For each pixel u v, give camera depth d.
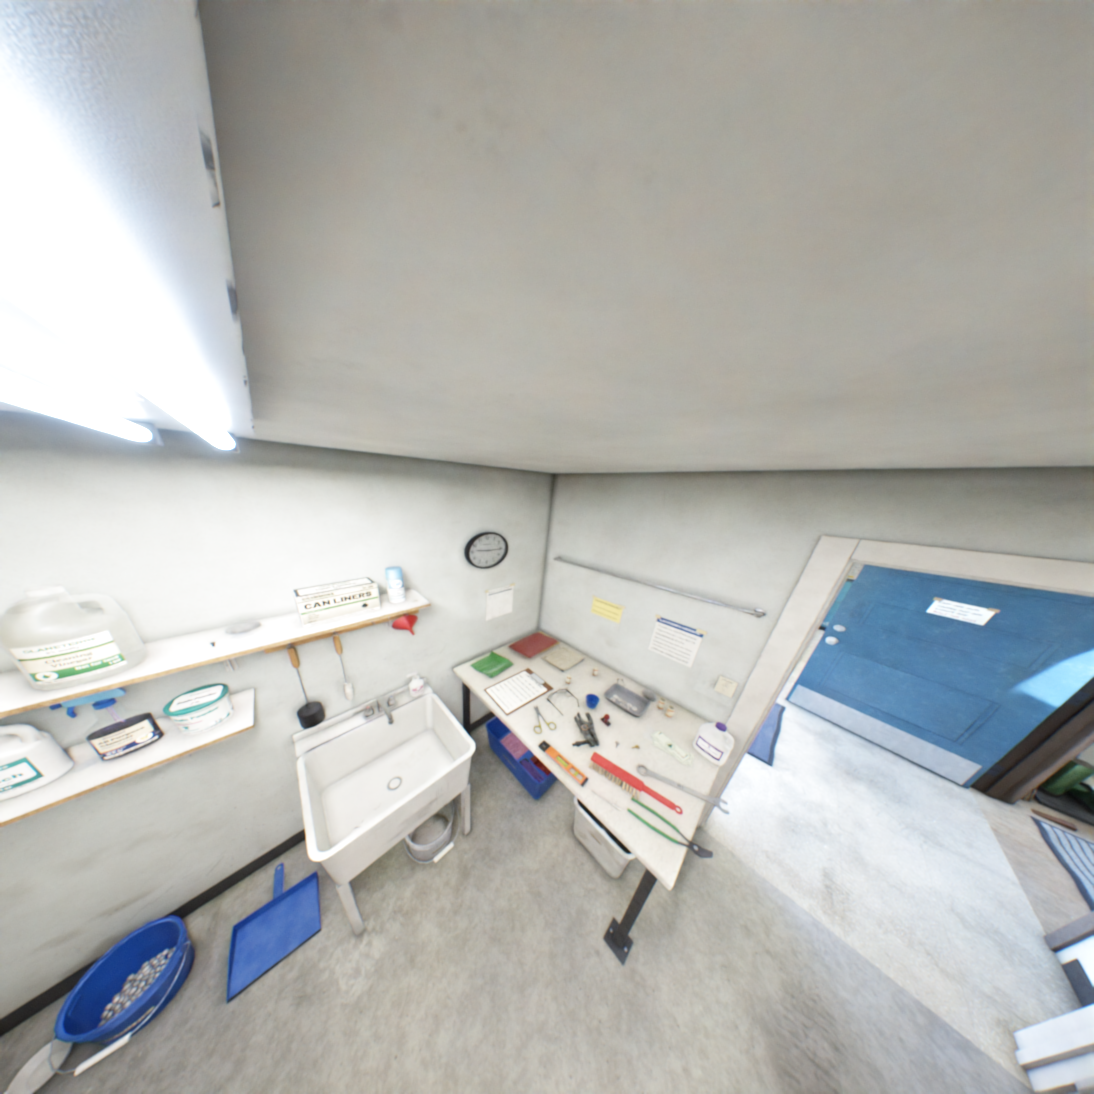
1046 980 1.048
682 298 0.153
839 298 0.148
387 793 1.204
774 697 1.121
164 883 1.019
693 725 1.305
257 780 1.121
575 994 0.973
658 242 0.120
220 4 0.065
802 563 0.979
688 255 0.126
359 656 1.243
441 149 0.091
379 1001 0.942
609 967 1.031
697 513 1.188
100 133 0.064
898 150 0.085
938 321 0.162
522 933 1.101
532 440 0.612
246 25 0.068
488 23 0.066
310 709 1.107
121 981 0.939
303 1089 0.801
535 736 1.207
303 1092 0.797
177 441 0.716
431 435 0.609
